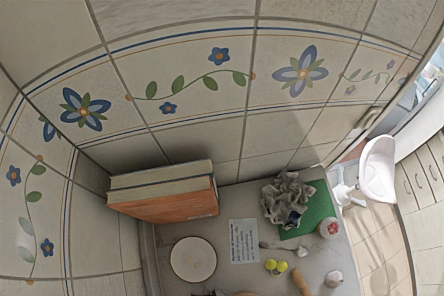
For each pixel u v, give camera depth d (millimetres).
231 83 209
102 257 232
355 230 1254
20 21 52
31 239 104
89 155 262
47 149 163
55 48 99
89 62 131
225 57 174
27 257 88
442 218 693
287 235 456
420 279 772
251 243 448
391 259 1077
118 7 98
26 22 58
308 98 260
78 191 220
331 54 186
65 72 126
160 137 272
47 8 63
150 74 170
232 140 325
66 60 117
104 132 226
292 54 182
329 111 303
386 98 290
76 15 85
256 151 385
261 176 545
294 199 475
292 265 416
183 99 215
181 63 169
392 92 273
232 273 410
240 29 147
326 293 368
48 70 114
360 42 167
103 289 198
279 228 466
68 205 189
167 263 416
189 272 402
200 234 459
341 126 365
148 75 170
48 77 119
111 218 301
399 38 153
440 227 699
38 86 120
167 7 113
